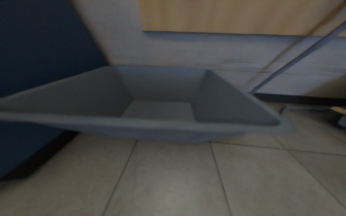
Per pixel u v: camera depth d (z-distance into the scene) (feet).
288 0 0.811
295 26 0.949
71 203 0.680
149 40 1.242
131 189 0.756
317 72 1.389
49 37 0.773
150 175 0.840
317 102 1.931
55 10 0.787
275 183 0.820
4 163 0.641
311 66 1.323
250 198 0.733
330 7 0.821
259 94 1.900
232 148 1.090
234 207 0.689
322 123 1.515
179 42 1.227
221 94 0.884
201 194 0.744
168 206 0.683
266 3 0.838
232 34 1.096
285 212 0.676
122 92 1.531
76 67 1.010
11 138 0.655
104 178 0.811
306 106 1.955
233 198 0.730
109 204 0.682
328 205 0.714
